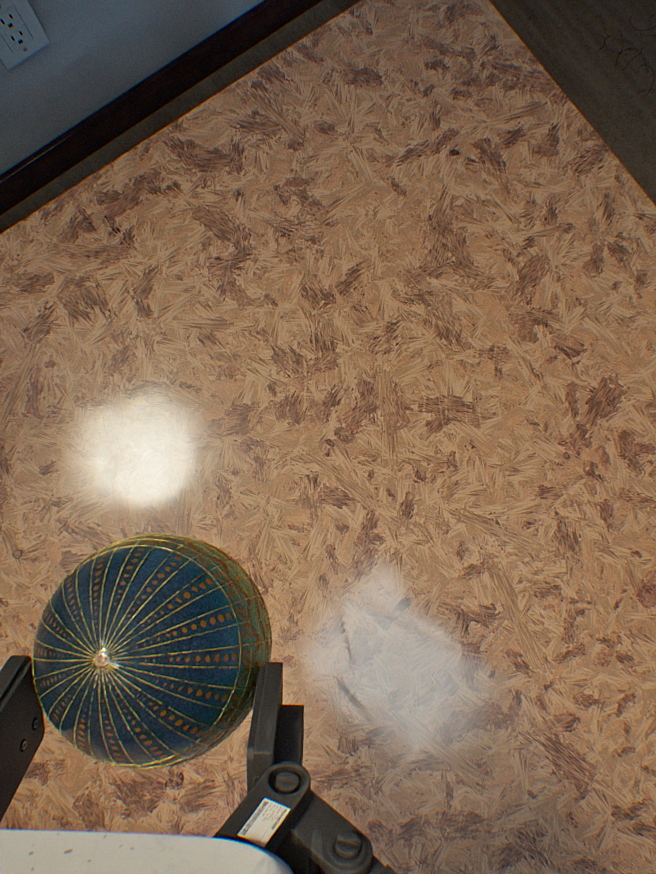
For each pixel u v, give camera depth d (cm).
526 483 53.4
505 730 51.1
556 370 54.6
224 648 20.8
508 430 53.9
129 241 55.5
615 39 135.5
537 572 52.6
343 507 53.0
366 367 54.4
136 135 131.9
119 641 19.0
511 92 57.5
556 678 51.6
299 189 56.2
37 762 50.4
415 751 50.8
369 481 53.3
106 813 50.1
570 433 53.9
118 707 19.0
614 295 55.4
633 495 53.4
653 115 133.6
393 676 51.5
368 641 51.8
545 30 135.6
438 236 55.8
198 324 54.7
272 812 17.5
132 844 15.8
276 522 52.8
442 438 53.8
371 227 55.9
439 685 51.4
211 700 20.5
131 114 128.7
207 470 53.3
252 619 22.5
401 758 50.8
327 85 57.4
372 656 51.7
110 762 20.9
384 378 54.3
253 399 54.0
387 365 54.5
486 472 53.5
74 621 19.6
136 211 55.8
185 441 53.5
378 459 53.5
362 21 58.2
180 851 15.6
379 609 52.1
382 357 54.5
